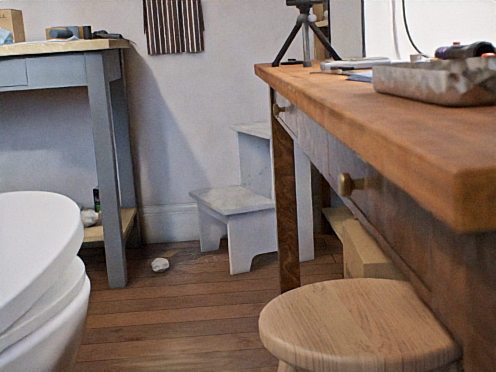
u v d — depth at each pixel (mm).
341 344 880
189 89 2933
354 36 1998
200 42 2887
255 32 2897
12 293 885
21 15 2714
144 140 2969
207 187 3020
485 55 876
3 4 2837
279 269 2072
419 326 921
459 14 1547
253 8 2878
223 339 2008
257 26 2893
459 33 1555
